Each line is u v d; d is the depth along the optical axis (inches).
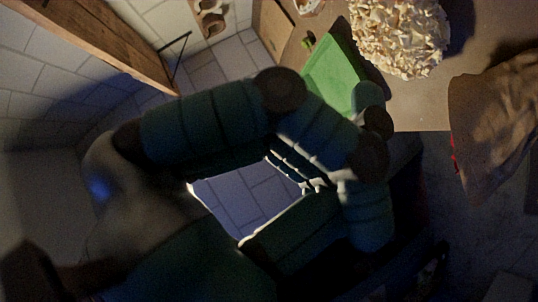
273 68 3.37
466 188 3.82
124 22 18.08
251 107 3.08
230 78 40.04
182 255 2.13
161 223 2.28
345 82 19.38
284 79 3.26
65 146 32.23
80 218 28.06
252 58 40.44
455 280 22.27
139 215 2.18
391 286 45.19
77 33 7.65
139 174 2.80
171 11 22.59
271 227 3.88
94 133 37.13
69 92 20.44
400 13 6.04
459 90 4.35
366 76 15.20
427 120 10.74
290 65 32.21
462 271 19.76
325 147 3.01
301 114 3.08
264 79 3.27
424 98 10.22
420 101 10.74
